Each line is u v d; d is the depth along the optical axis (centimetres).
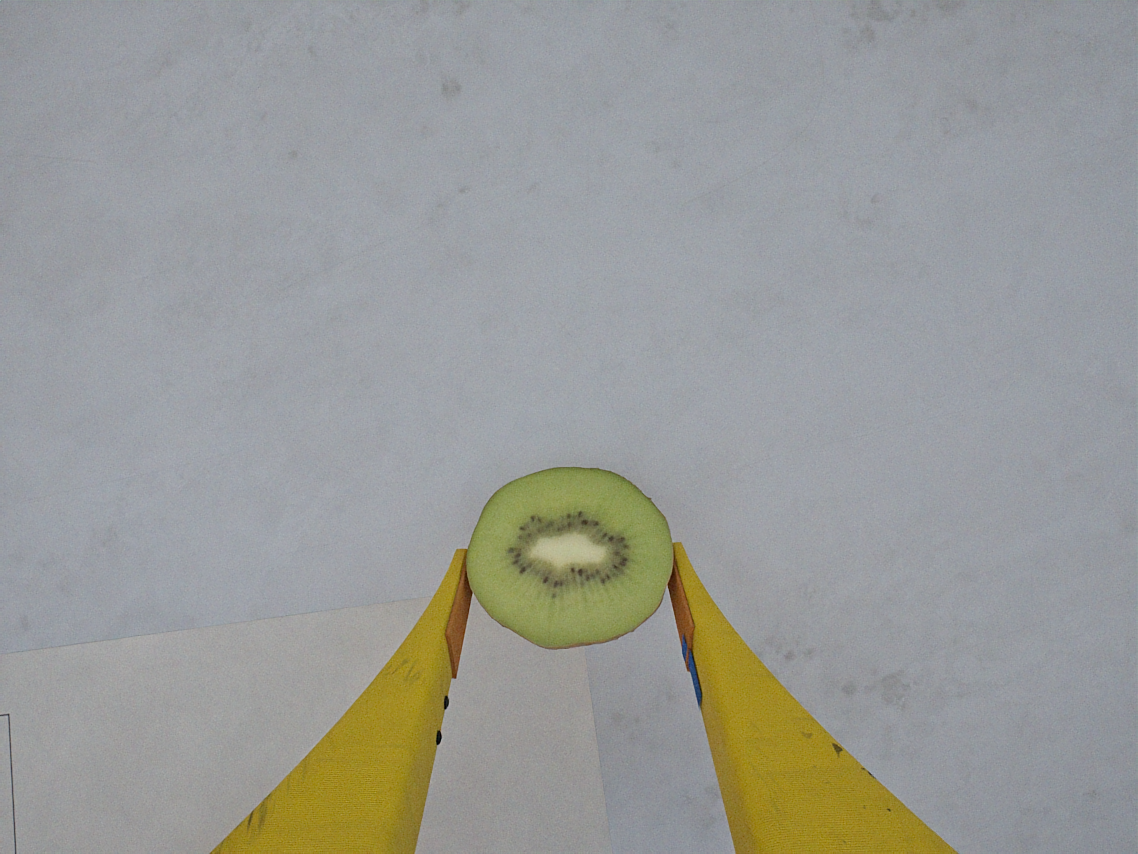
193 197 21.4
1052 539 19.1
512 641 19.6
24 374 21.1
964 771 18.7
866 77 20.7
